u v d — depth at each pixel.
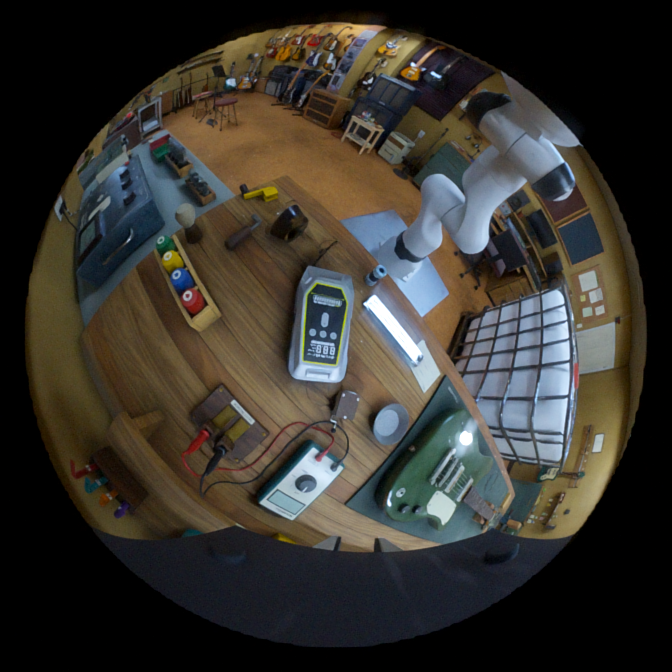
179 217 0.233
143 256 0.301
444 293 0.801
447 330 1.738
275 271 0.369
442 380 0.456
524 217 1.464
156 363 0.263
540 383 0.667
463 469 0.371
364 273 0.434
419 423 0.409
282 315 0.360
